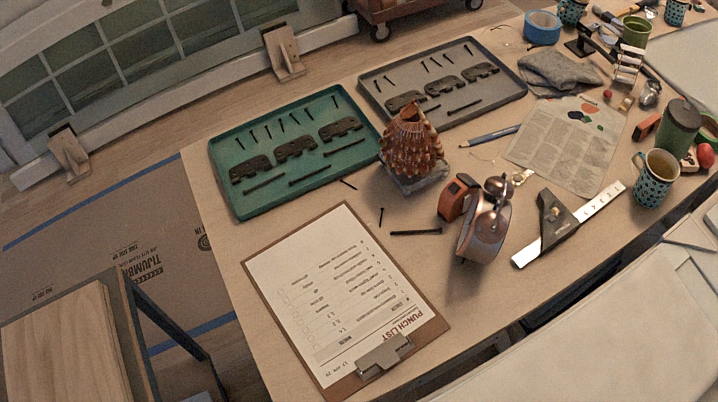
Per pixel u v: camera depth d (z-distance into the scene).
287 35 2.270
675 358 0.599
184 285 1.777
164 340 1.651
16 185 2.135
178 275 1.806
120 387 0.761
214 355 1.600
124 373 0.804
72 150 2.142
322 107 1.091
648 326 0.641
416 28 2.520
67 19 1.706
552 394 0.612
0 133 2.102
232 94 2.381
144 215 2.002
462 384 0.645
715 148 0.877
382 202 0.925
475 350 1.030
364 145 1.008
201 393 1.288
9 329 0.850
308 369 0.752
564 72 1.014
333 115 1.072
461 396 0.633
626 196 0.858
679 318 0.637
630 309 0.660
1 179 2.321
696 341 0.604
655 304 0.658
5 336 0.840
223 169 1.021
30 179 2.161
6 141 2.148
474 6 2.539
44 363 0.798
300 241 0.893
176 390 1.337
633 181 0.875
